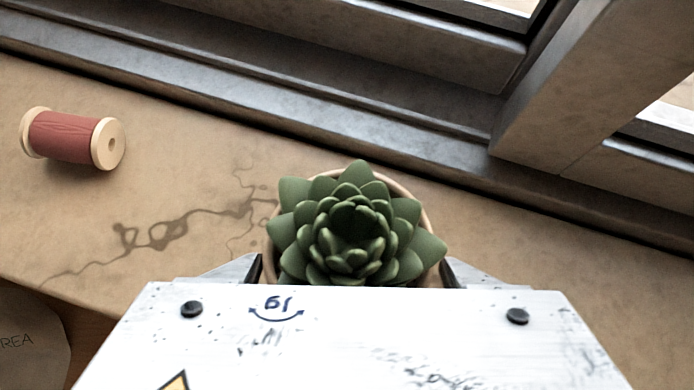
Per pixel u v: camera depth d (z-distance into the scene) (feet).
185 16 0.855
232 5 0.780
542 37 0.629
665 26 0.412
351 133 0.785
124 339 0.364
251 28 0.849
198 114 0.846
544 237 0.785
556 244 0.781
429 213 0.794
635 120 0.623
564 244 0.782
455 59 0.731
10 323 1.295
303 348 0.359
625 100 0.522
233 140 0.831
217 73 0.817
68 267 0.753
